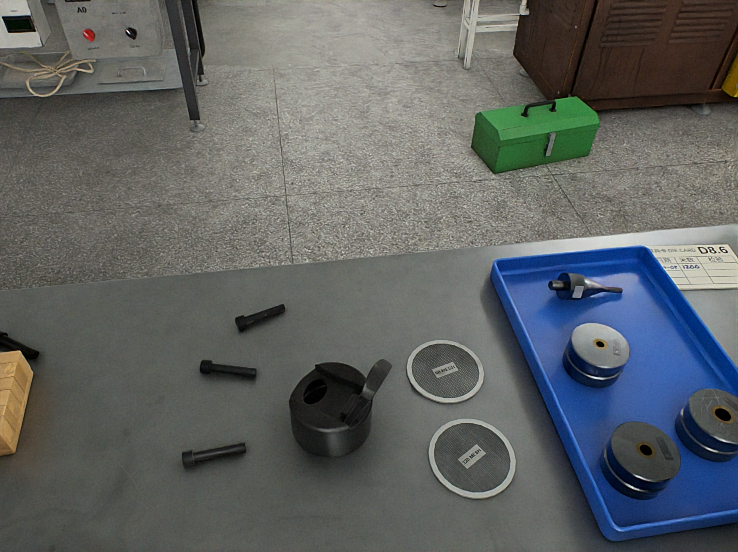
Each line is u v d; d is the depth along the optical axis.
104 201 2.073
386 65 2.872
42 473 0.454
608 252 0.620
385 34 3.133
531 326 0.565
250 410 0.497
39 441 0.473
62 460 0.462
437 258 0.635
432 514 0.437
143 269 1.834
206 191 2.125
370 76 2.786
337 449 0.460
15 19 1.975
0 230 1.954
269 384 0.516
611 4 2.117
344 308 0.581
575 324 0.568
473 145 2.338
